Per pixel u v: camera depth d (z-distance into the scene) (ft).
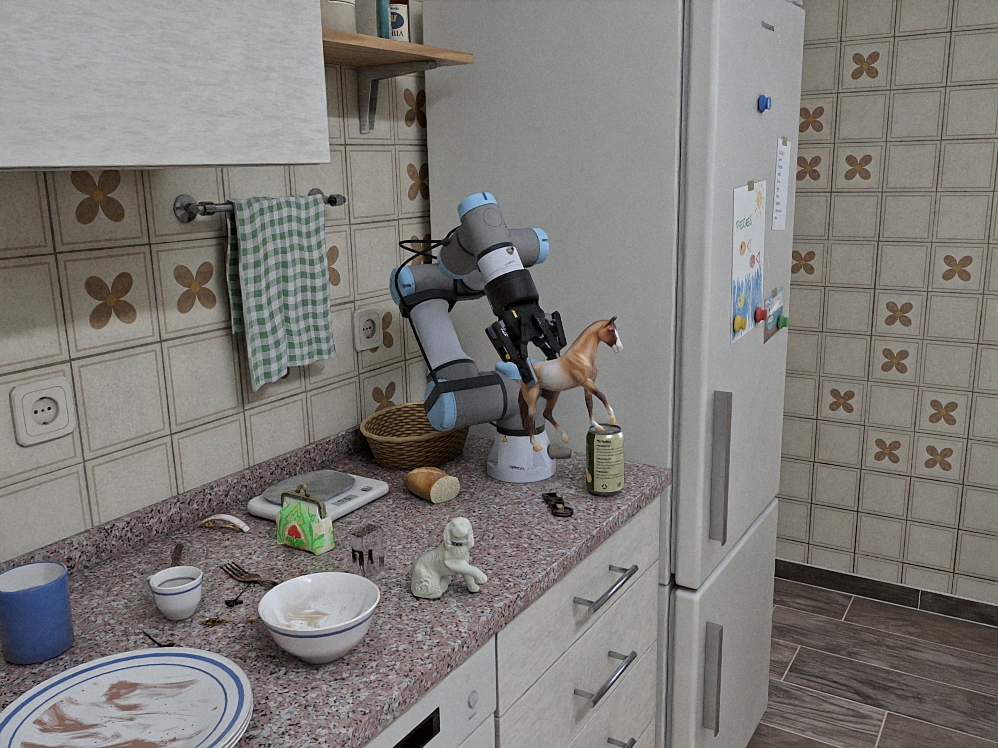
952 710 7.678
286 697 3.077
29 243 3.799
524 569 4.011
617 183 5.229
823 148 8.986
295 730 2.894
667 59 4.916
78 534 4.108
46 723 2.852
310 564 4.111
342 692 3.099
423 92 6.017
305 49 3.553
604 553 4.712
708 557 5.606
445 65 5.417
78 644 3.456
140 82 2.937
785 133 6.127
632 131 5.112
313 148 3.648
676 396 5.350
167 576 3.703
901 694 7.923
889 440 9.228
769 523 6.906
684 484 5.399
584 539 4.318
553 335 4.434
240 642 3.444
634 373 5.426
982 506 8.877
